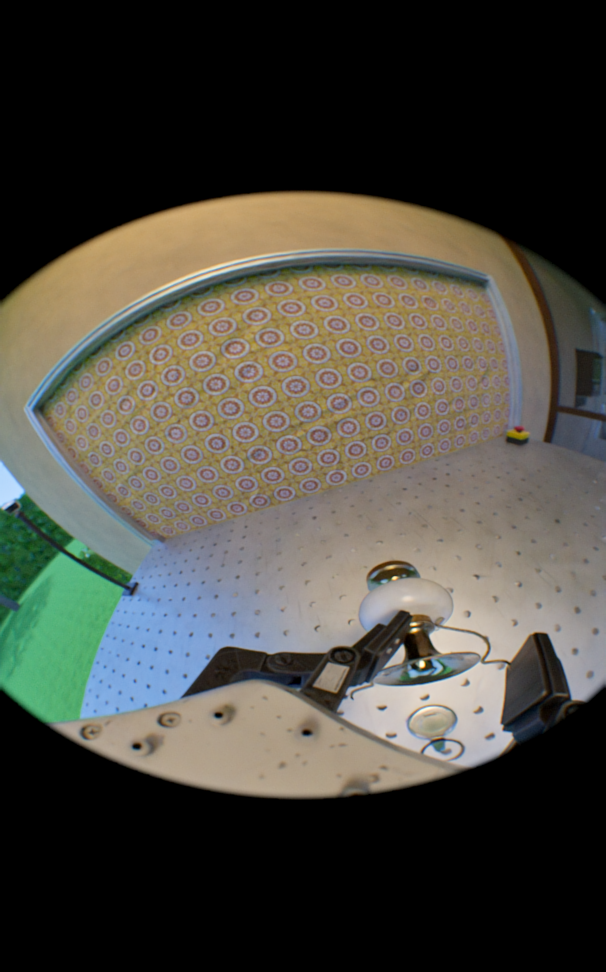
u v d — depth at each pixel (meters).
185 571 0.395
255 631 0.213
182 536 0.575
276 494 0.532
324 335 0.267
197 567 0.398
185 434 0.381
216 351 0.265
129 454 0.379
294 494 0.540
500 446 0.429
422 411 0.409
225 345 0.259
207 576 0.360
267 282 0.152
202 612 0.266
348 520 0.397
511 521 0.217
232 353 0.276
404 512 0.357
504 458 0.367
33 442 0.286
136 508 0.494
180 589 0.337
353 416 0.409
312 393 0.362
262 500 0.540
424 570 0.227
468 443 0.489
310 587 0.272
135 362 0.232
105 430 0.319
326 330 0.258
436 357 0.300
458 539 0.246
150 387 0.286
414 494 0.395
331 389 0.360
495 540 0.207
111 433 0.329
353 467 0.505
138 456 0.389
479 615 0.128
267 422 0.396
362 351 0.298
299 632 0.199
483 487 0.319
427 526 0.302
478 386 0.350
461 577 0.188
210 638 0.208
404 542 0.290
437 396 0.379
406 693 0.075
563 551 0.115
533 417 0.488
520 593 0.118
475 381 0.339
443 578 0.201
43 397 0.172
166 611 0.278
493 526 0.230
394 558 0.269
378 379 0.347
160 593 0.335
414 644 0.054
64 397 0.213
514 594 0.123
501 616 0.110
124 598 0.337
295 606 0.244
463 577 0.187
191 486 0.476
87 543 0.682
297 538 0.397
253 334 0.251
